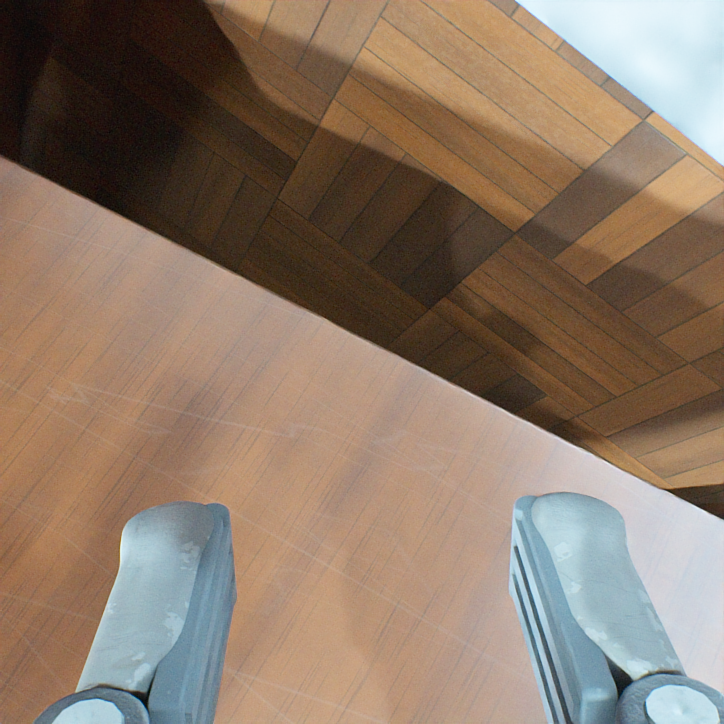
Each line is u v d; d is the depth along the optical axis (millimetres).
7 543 350
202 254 762
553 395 659
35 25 628
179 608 113
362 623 339
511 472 365
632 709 97
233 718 324
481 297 611
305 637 336
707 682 331
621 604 112
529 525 126
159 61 589
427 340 688
